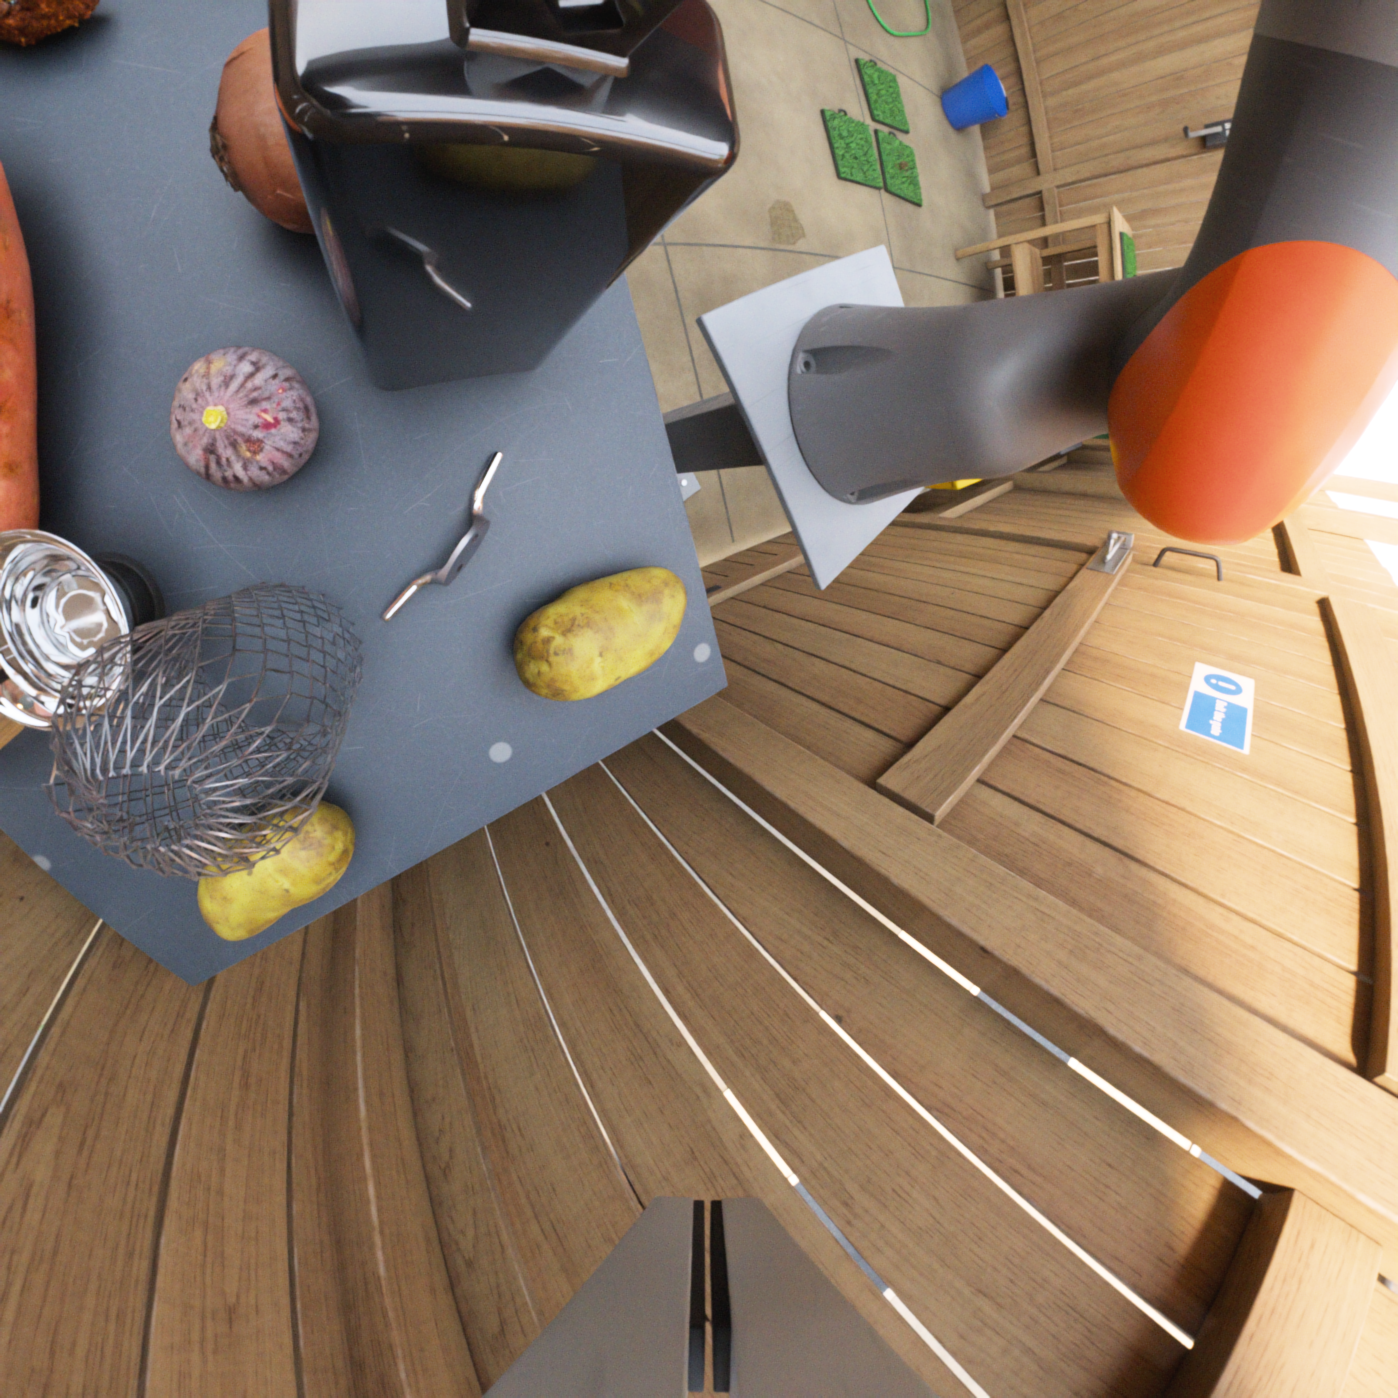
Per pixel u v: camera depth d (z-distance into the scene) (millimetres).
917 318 319
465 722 234
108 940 157
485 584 218
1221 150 735
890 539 1245
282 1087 223
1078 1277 123
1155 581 707
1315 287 80
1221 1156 132
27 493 73
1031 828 385
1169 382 164
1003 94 1159
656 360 1135
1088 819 368
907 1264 166
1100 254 1172
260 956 293
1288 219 74
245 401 104
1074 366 259
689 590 290
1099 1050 215
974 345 280
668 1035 358
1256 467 143
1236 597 583
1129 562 786
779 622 925
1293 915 204
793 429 428
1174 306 146
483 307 111
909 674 663
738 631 933
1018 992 274
